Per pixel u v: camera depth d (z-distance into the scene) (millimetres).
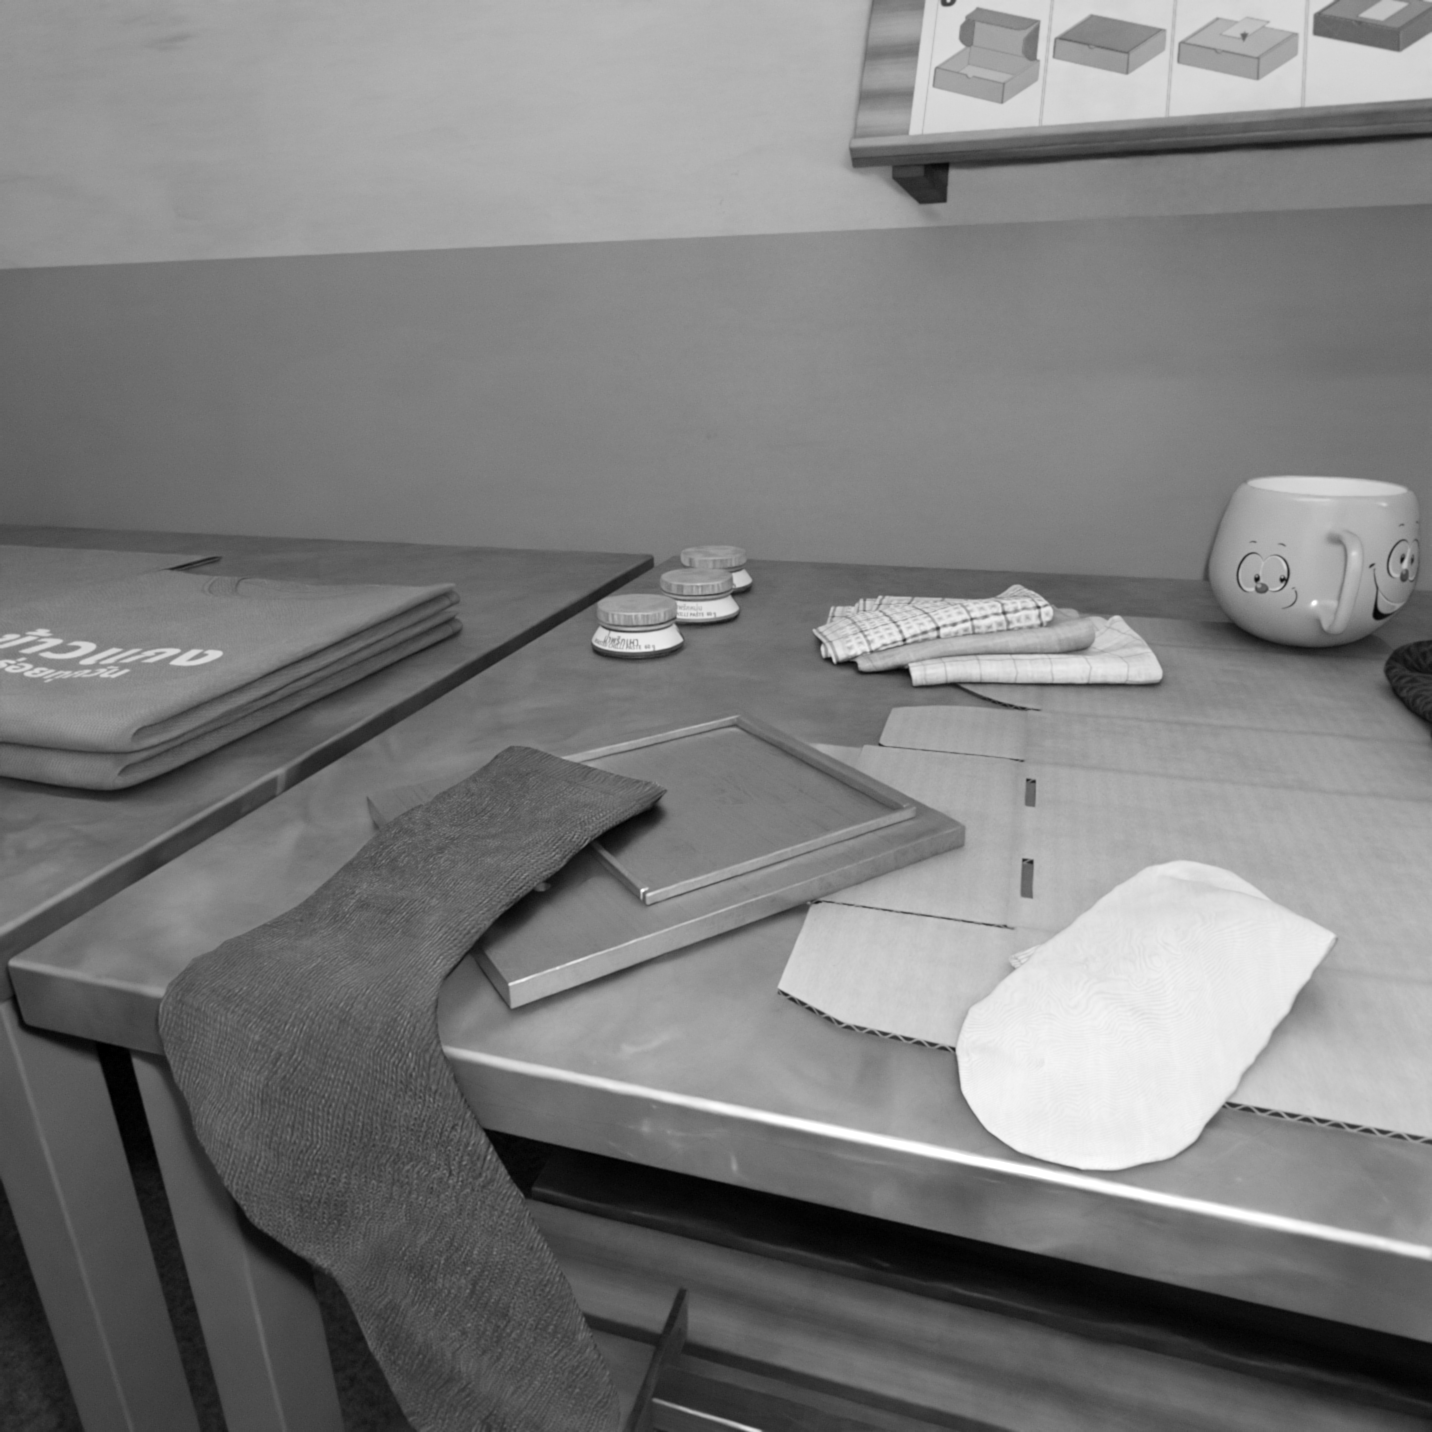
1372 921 386
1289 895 404
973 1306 630
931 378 948
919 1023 333
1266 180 823
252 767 551
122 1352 507
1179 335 878
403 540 1174
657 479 1059
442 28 972
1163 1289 628
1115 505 938
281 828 481
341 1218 343
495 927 373
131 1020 371
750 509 1041
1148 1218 272
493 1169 333
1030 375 923
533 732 592
